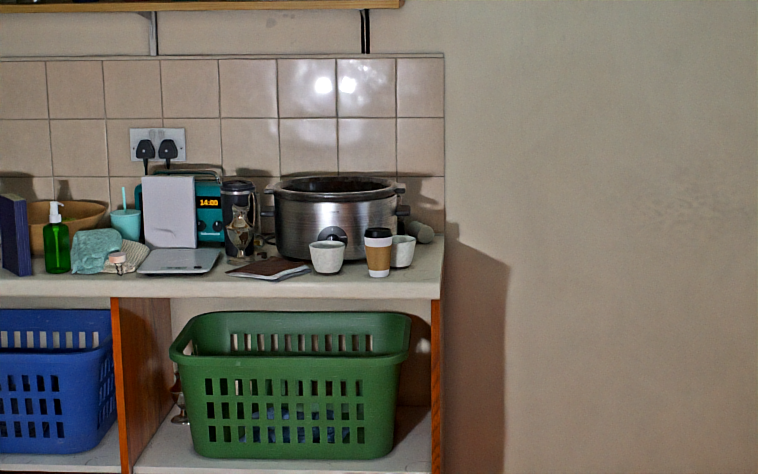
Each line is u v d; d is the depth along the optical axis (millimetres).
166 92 3214
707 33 3103
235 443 2987
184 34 3188
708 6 3090
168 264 2886
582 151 3185
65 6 2975
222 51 3190
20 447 3033
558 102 3163
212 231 3129
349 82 3179
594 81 3146
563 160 3193
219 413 2963
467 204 3232
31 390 2982
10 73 3230
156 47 3190
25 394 2986
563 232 3232
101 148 3256
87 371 2984
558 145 3186
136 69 3206
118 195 3279
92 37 3204
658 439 3332
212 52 3193
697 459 3337
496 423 3352
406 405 3357
